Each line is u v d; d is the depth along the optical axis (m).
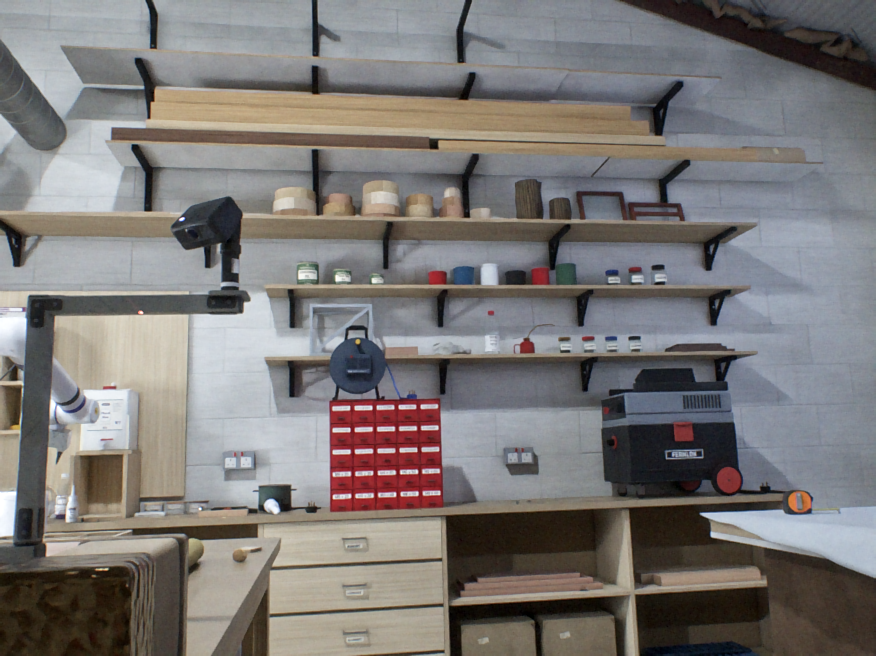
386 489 3.514
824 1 4.360
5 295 3.805
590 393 4.168
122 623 0.546
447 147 3.972
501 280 4.207
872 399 4.403
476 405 4.067
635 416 3.739
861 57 4.586
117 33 4.137
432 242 4.188
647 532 4.071
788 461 4.264
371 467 3.522
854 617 2.112
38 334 1.206
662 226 4.069
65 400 3.006
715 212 4.466
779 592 2.461
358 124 3.931
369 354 3.611
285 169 4.090
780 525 2.204
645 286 4.085
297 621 3.307
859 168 4.657
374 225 3.894
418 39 4.385
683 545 4.087
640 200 4.410
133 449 3.679
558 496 4.045
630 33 4.590
